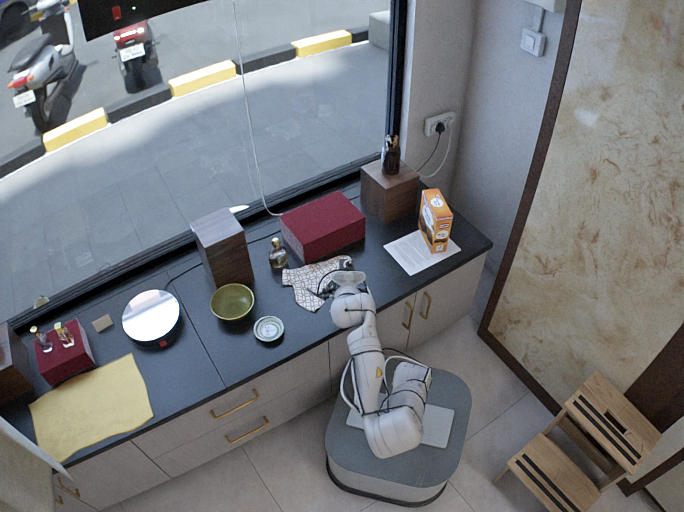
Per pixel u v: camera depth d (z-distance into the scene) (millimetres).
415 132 2016
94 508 1458
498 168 2067
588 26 1024
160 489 1659
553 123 1302
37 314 1516
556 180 1396
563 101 1231
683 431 1216
